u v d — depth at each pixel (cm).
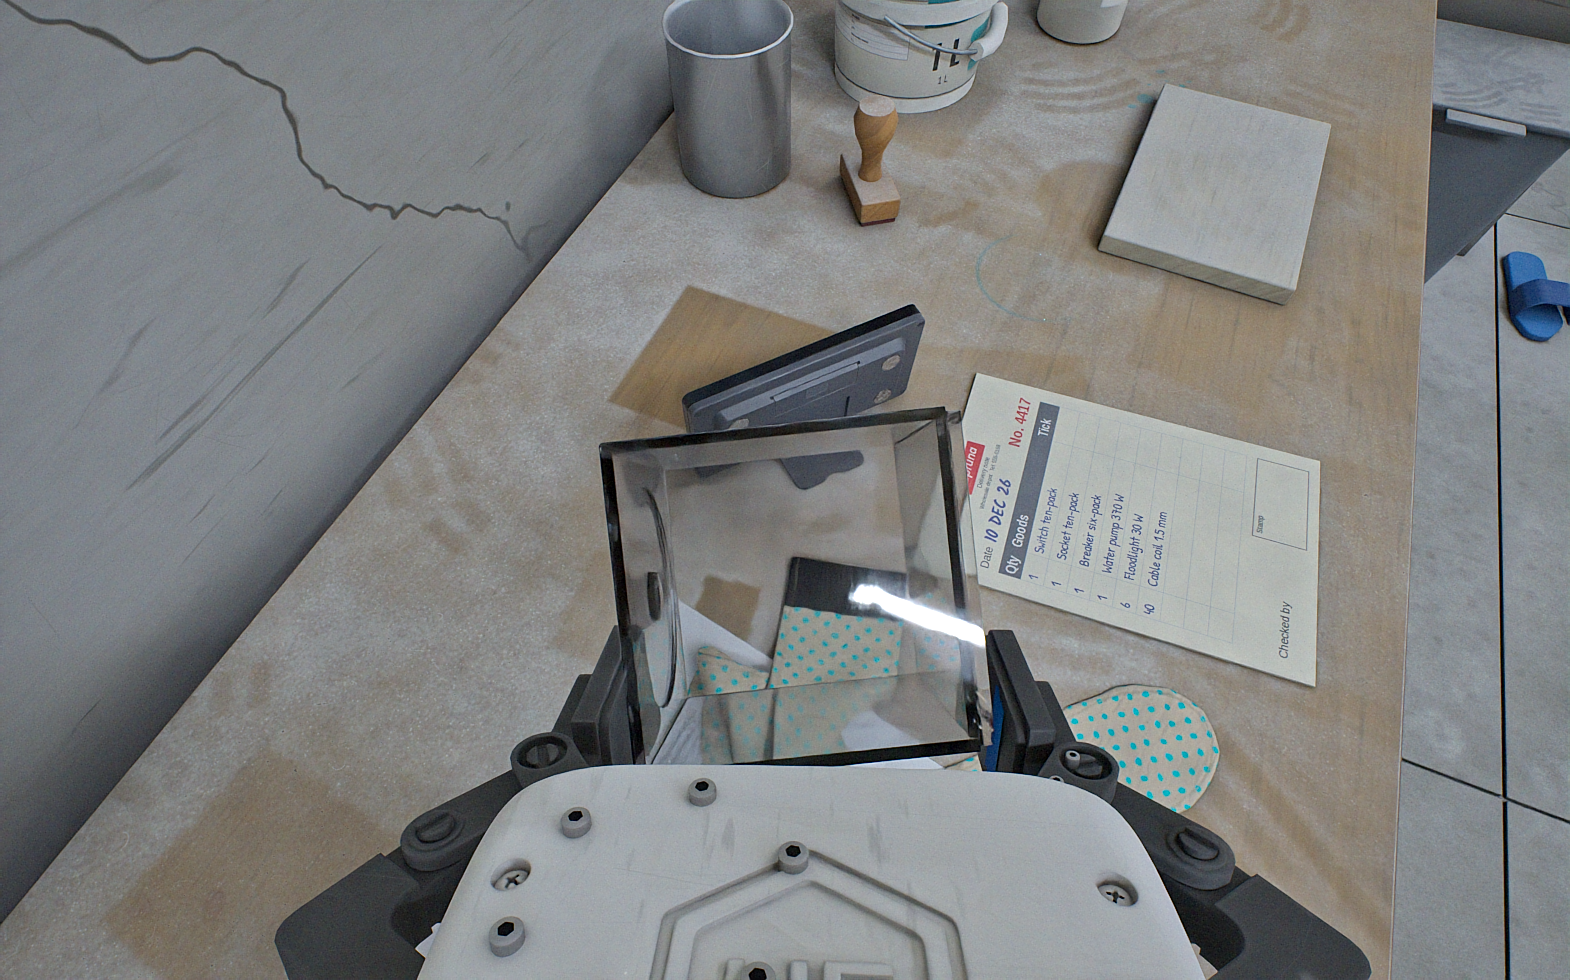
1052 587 43.2
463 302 53.0
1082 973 9.4
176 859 36.8
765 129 55.5
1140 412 49.4
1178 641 41.5
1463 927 110.8
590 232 58.0
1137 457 47.4
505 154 51.7
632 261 56.5
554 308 54.2
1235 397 49.9
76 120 29.6
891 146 62.8
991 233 57.6
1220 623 42.0
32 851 38.1
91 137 30.2
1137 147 62.4
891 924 10.0
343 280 43.3
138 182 32.3
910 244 57.1
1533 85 133.4
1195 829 13.6
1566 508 144.6
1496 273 175.1
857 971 9.3
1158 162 59.2
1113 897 10.7
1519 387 158.7
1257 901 12.8
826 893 10.4
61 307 31.3
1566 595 135.9
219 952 34.9
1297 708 40.0
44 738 36.7
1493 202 141.7
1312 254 56.3
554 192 58.0
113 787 41.0
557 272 56.0
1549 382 159.3
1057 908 10.2
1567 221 182.9
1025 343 52.3
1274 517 45.2
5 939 35.2
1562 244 179.1
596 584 43.7
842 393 45.0
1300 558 43.9
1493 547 140.7
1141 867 10.9
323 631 42.5
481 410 49.9
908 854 10.9
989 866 10.7
